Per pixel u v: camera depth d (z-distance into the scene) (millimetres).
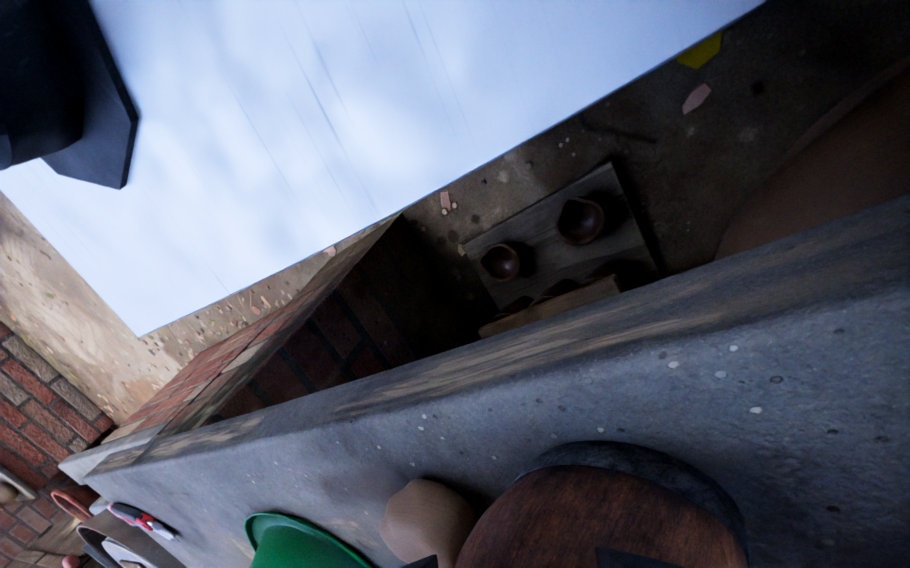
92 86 484
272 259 525
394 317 1174
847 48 757
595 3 287
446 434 366
